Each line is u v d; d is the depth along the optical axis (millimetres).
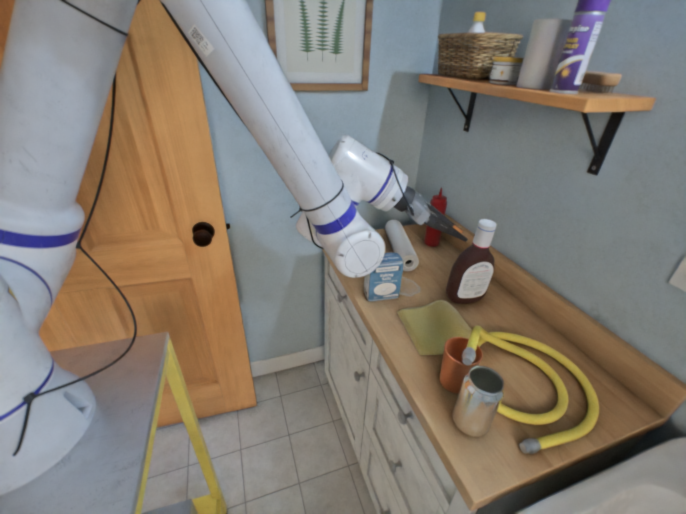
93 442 537
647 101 603
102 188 910
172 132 883
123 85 809
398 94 1214
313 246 1424
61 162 506
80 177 554
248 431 1450
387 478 962
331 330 1381
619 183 687
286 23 980
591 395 667
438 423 623
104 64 479
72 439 527
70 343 1132
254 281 1414
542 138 837
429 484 703
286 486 1274
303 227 737
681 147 586
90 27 441
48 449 497
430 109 1256
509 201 966
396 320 857
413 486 806
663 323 651
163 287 1115
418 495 786
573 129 760
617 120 670
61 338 1110
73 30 433
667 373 640
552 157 819
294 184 534
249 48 412
